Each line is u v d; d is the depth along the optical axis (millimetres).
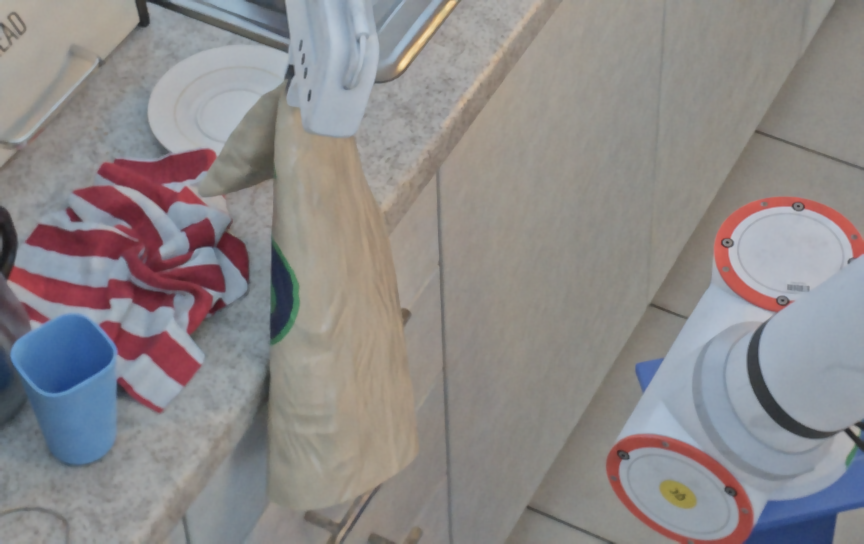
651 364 1922
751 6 2789
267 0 2018
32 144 1882
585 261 2485
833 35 3351
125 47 1967
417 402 2125
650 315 2965
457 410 2242
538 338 2416
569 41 2193
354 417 1732
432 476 2237
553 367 2503
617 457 1649
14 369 1649
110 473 1646
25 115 1863
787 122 3221
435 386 2158
